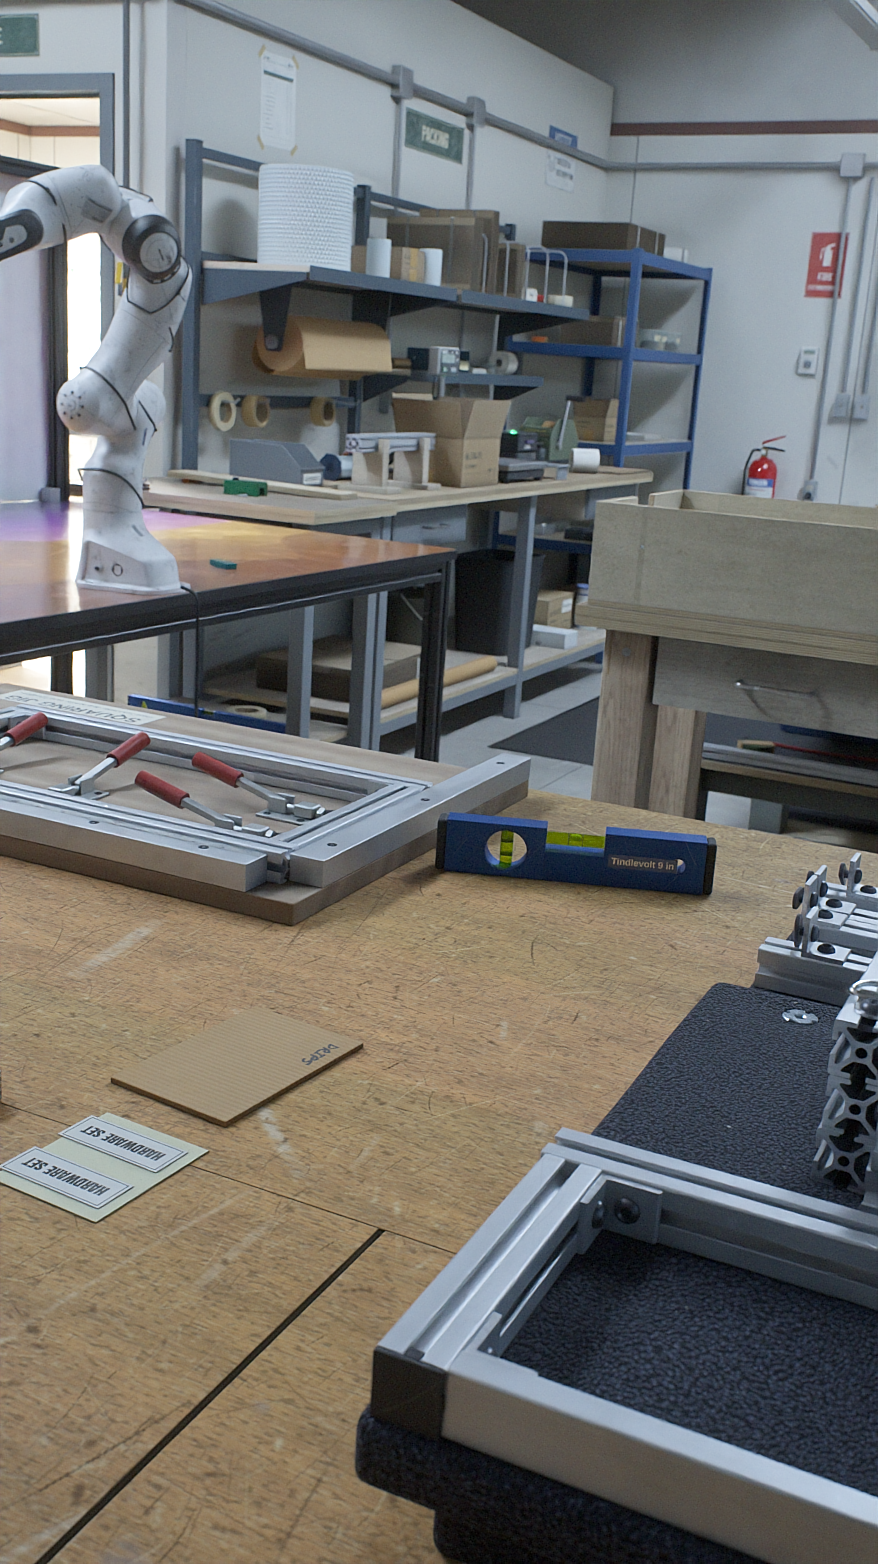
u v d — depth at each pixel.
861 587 2.559
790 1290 0.589
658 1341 0.553
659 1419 0.512
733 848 1.386
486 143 6.547
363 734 4.714
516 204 6.910
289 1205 0.760
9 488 4.307
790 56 7.290
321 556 3.571
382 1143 0.825
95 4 4.671
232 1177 0.782
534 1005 1.016
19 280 4.193
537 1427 0.479
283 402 5.364
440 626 3.892
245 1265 0.708
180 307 2.785
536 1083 0.905
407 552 3.749
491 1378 0.487
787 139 7.366
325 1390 0.627
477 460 5.301
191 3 4.664
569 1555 0.475
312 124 5.350
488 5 7.877
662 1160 0.628
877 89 7.153
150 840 1.175
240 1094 0.861
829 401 7.530
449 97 6.131
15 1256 0.704
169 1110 0.846
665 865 1.250
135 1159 0.790
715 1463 0.456
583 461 6.331
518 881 1.259
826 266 7.404
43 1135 0.812
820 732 3.564
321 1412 0.614
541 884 1.256
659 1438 0.465
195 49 4.717
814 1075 0.773
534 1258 0.555
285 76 5.158
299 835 1.214
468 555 6.187
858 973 0.913
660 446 7.352
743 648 2.712
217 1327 0.662
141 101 4.670
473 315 6.716
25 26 4.795
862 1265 0.578
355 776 1.382
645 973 1.083
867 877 1.328
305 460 4.962
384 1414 0.501
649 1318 0.566
